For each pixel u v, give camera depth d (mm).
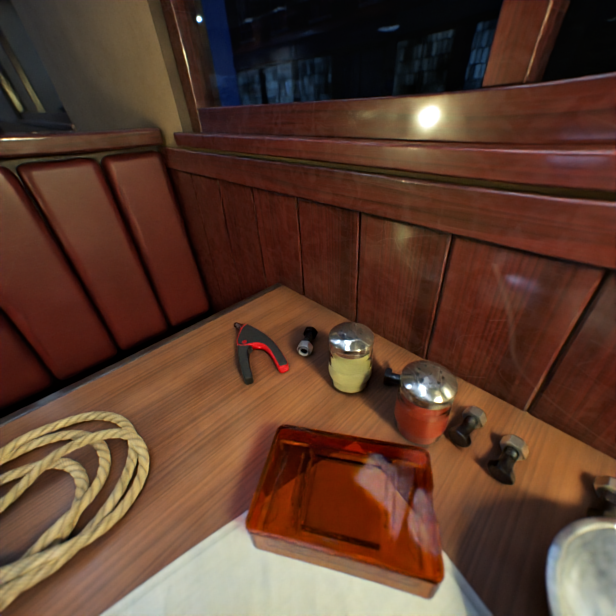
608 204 250
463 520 291
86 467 353
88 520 308
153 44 667
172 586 263
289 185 518
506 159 283
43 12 1079
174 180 882
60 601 264
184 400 426
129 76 820
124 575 272
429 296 416
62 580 274
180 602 255
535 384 360
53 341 797
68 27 979
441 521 291
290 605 249
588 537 239
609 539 241
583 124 268
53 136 678
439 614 242
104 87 986
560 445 349
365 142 383
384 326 505
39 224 716
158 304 967
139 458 345
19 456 371
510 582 257
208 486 327
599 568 246
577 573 243
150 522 303
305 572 264
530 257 308
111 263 835
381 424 380
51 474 350
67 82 1251
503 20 282
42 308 761
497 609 245
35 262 728
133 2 654
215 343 527
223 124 647
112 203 799
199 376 463
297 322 566
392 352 488
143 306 928
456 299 388
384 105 382
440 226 356
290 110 497
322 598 251
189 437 377
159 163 846
